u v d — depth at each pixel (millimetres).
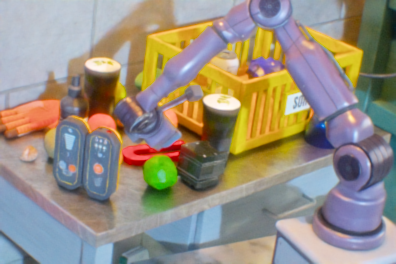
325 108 1742
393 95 2934
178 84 1796
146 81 2332
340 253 1749
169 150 2177
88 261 1917
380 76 2602
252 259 2034
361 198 1739
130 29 2432
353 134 1724
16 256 2467
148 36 2294
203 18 2588
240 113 2142
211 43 1777
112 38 2405
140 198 1982
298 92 2258
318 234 1785
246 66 2582
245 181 2098
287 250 1804
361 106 2943
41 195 1952
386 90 2950
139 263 1971
